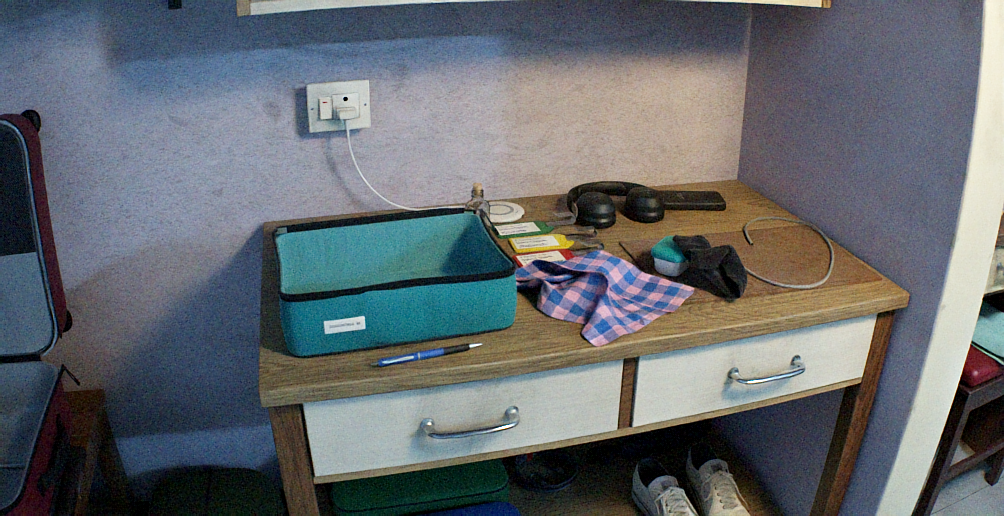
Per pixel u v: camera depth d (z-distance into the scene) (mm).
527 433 1023
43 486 966
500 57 1381
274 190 1363
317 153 1359
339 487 1398
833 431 1344
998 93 932
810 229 1334
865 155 1197
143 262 1343
